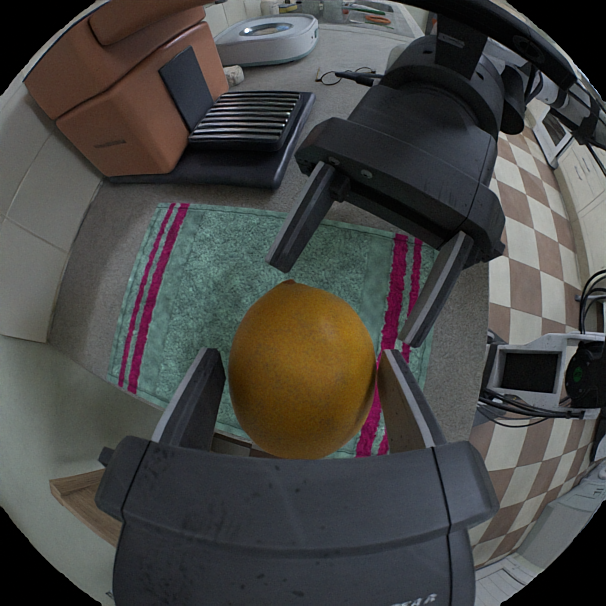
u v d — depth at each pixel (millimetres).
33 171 166
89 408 364
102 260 279
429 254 246
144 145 210
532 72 72
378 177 108
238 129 253
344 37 389
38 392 235
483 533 774
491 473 893
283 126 250
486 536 759
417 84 99
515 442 915
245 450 1037
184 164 274
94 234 292
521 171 1281
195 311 249
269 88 333
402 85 110
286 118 252
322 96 318
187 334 244
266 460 50
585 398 225
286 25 332
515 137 1370
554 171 1264
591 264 900
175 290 256
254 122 274
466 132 95
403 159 100
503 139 1360
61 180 228
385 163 101
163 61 157
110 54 90
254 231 264
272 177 258
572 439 816
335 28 412
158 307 253
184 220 274
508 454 905
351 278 246
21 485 109
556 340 314
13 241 169
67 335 260
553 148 1122
